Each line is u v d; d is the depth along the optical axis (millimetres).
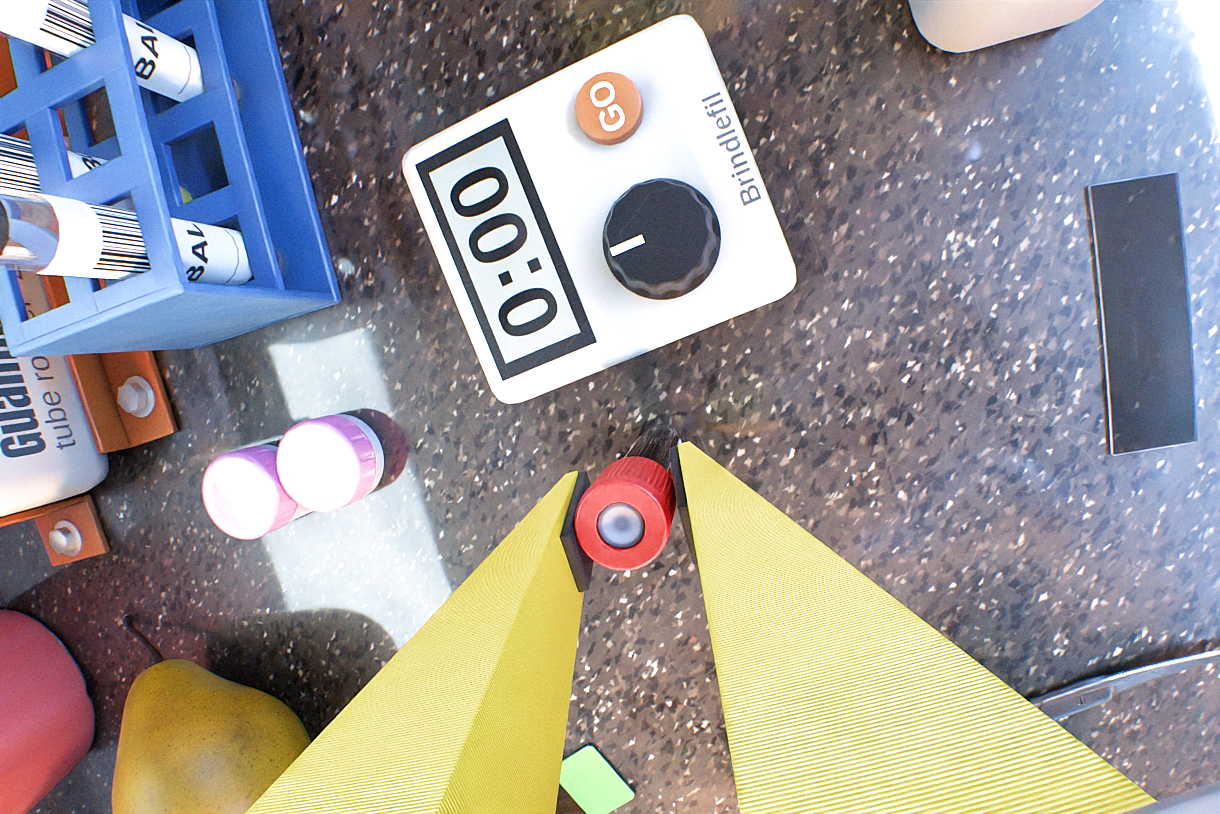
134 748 170
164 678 193
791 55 159
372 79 177
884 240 162
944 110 155
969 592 172
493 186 154
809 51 158
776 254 147
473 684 60
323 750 55
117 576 222
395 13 173
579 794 202
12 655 210
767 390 173
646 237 137
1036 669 173
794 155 162
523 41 169
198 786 164
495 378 163
